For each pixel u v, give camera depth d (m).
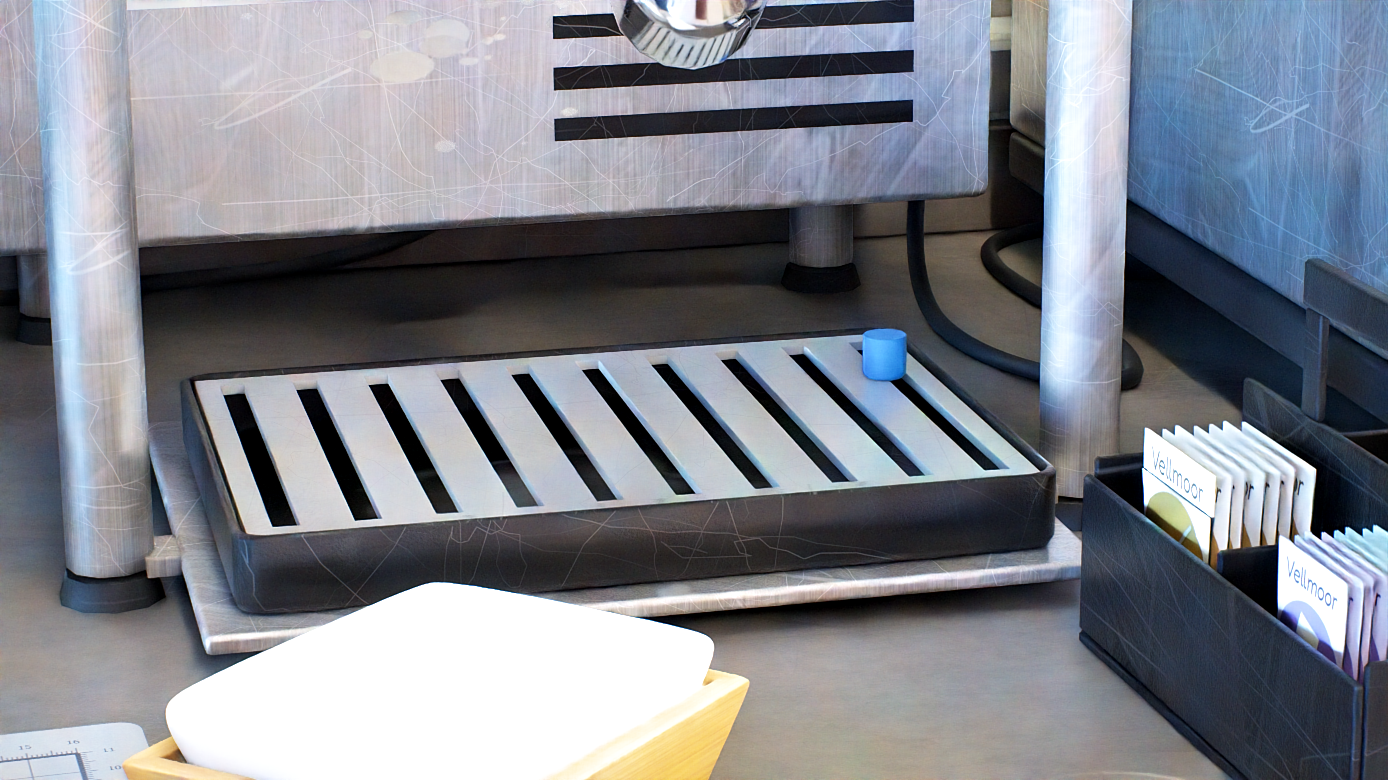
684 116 1.179
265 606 0.929
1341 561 0.818
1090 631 0.939
